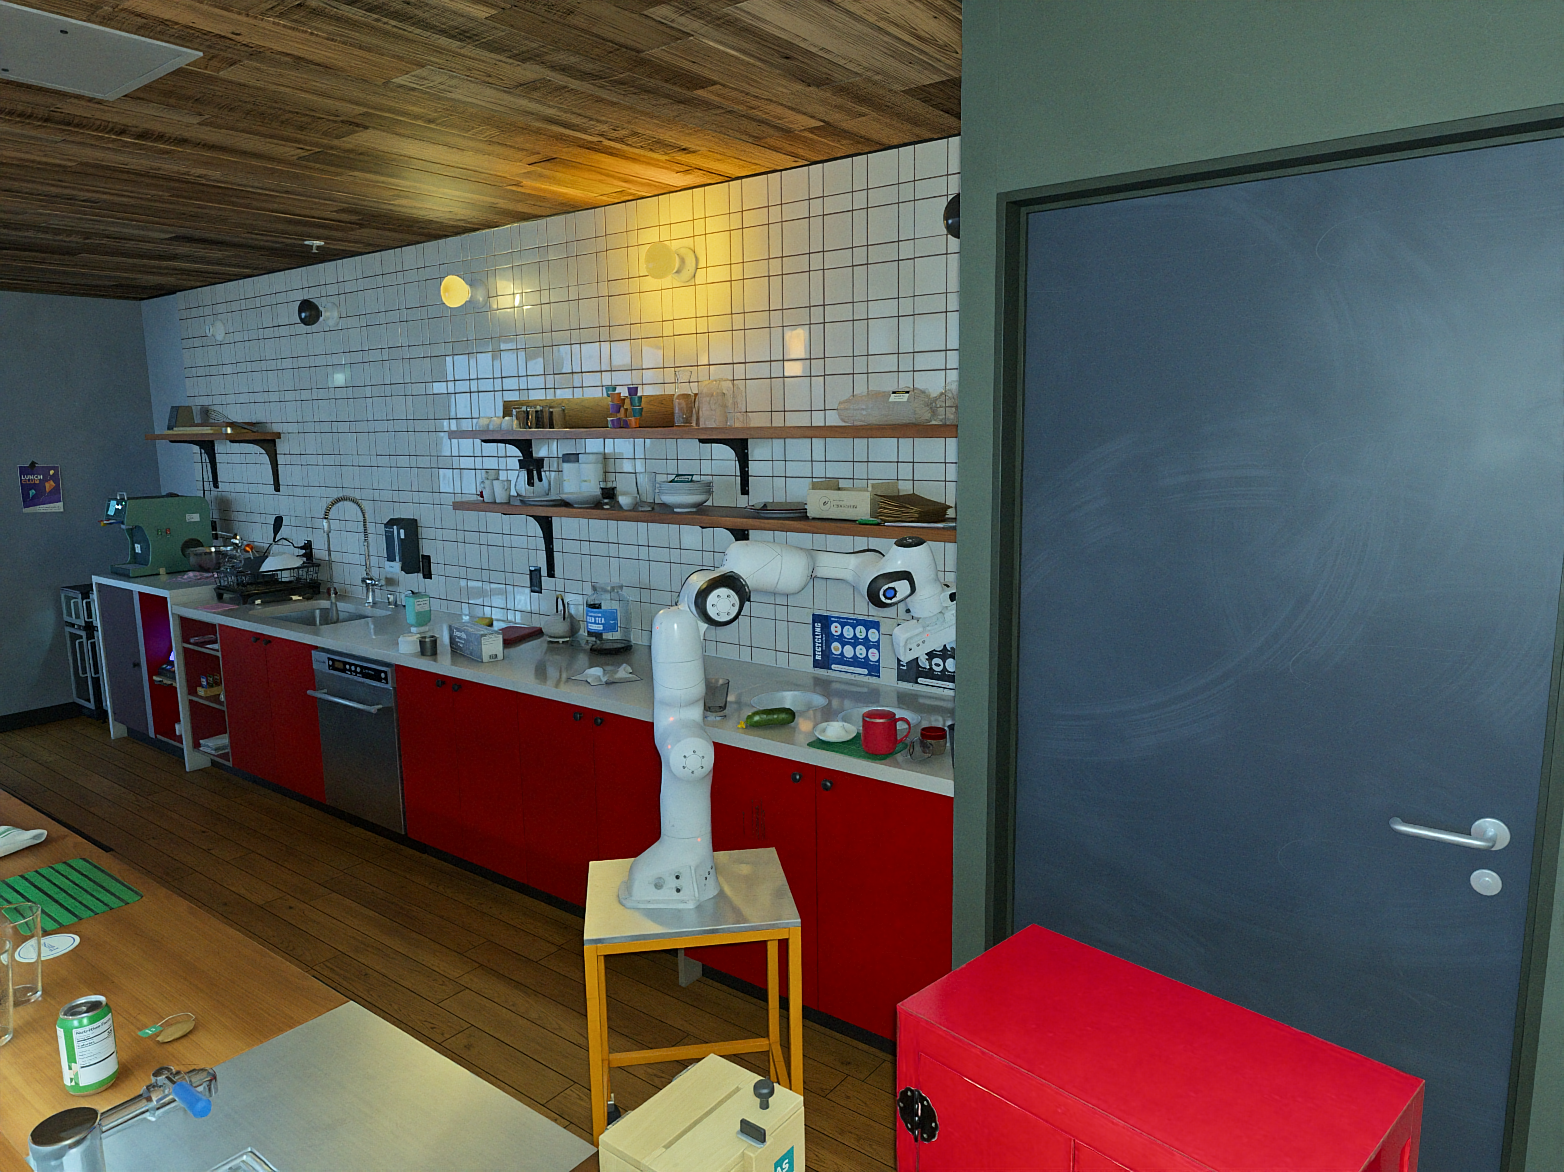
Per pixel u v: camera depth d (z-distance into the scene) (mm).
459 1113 1396
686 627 2150
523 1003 3102
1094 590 2058
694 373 3698
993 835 2179
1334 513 1778
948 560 3171
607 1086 2392
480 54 2282
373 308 4862
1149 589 1990
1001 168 1977
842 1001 2796
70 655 6203
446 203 3795
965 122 2009
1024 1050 1425
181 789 5000
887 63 2376
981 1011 1520
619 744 3263
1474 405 1637
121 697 5709
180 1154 1326
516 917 3646
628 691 3331
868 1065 2779
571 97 2583
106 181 3374
